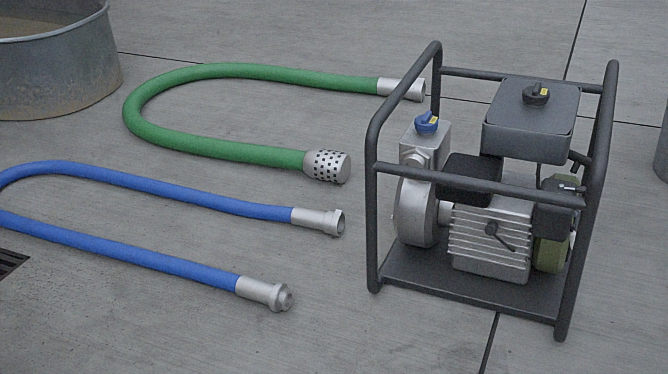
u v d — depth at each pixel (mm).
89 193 1779
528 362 1211
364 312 1342
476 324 1299
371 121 1151
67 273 1492
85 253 1552
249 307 1369
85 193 1780
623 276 1400
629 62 2376
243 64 2376
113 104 2265
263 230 1599
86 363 1257
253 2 3211
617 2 2962
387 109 1183
